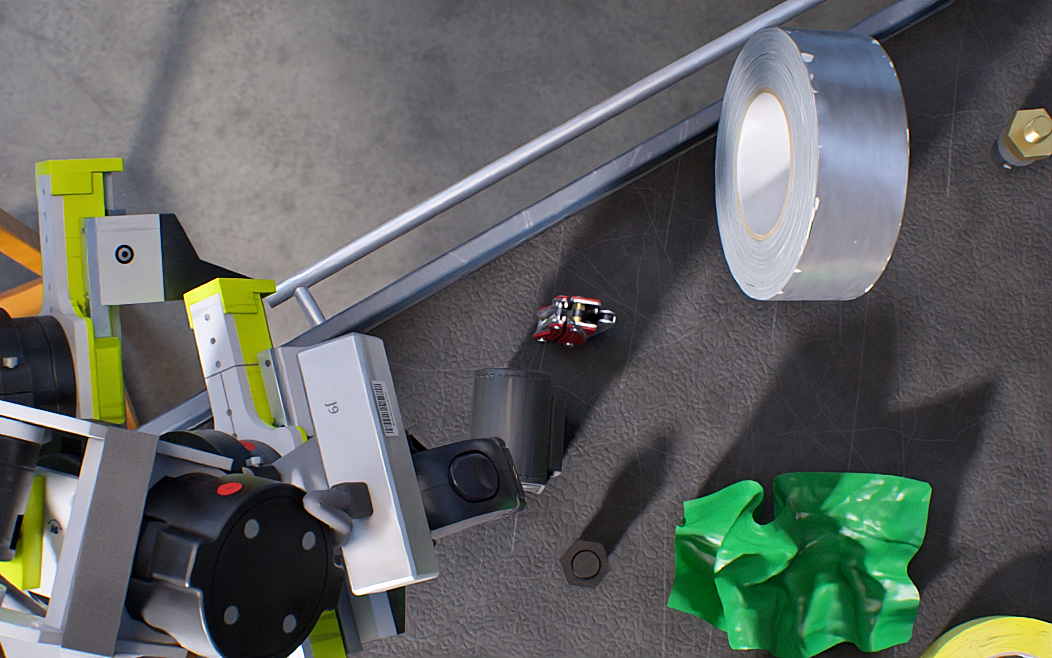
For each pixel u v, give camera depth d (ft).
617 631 2.985
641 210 3.092
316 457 1.895
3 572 1.796
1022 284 3.085
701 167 3.105
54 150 5.987
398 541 1.835
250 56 6.046
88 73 6.029
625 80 6.055
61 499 1.797
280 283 3.168
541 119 6.030
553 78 6.052
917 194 3.105
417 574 1.831
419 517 1.889
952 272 3.085
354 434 1.863
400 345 3.050
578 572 2.868
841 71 2.651
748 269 2.893
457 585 2.992
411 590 2.989
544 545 3.004
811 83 2.622
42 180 2.203
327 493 1.732
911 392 3.053
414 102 6.031
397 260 5.950
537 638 2.981
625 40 6.076
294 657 2.043
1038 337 3.071
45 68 6.030
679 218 3.091
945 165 3.114
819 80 2.629
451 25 6.074
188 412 2.955
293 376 2.127
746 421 3.041
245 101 6.023
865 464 3.033
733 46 3.247
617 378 3.048
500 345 3.053
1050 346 3.069
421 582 2.991
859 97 2.631
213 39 6.054
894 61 3.141
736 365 3.055
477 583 2.993
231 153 5.995
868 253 2.687
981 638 2.914
